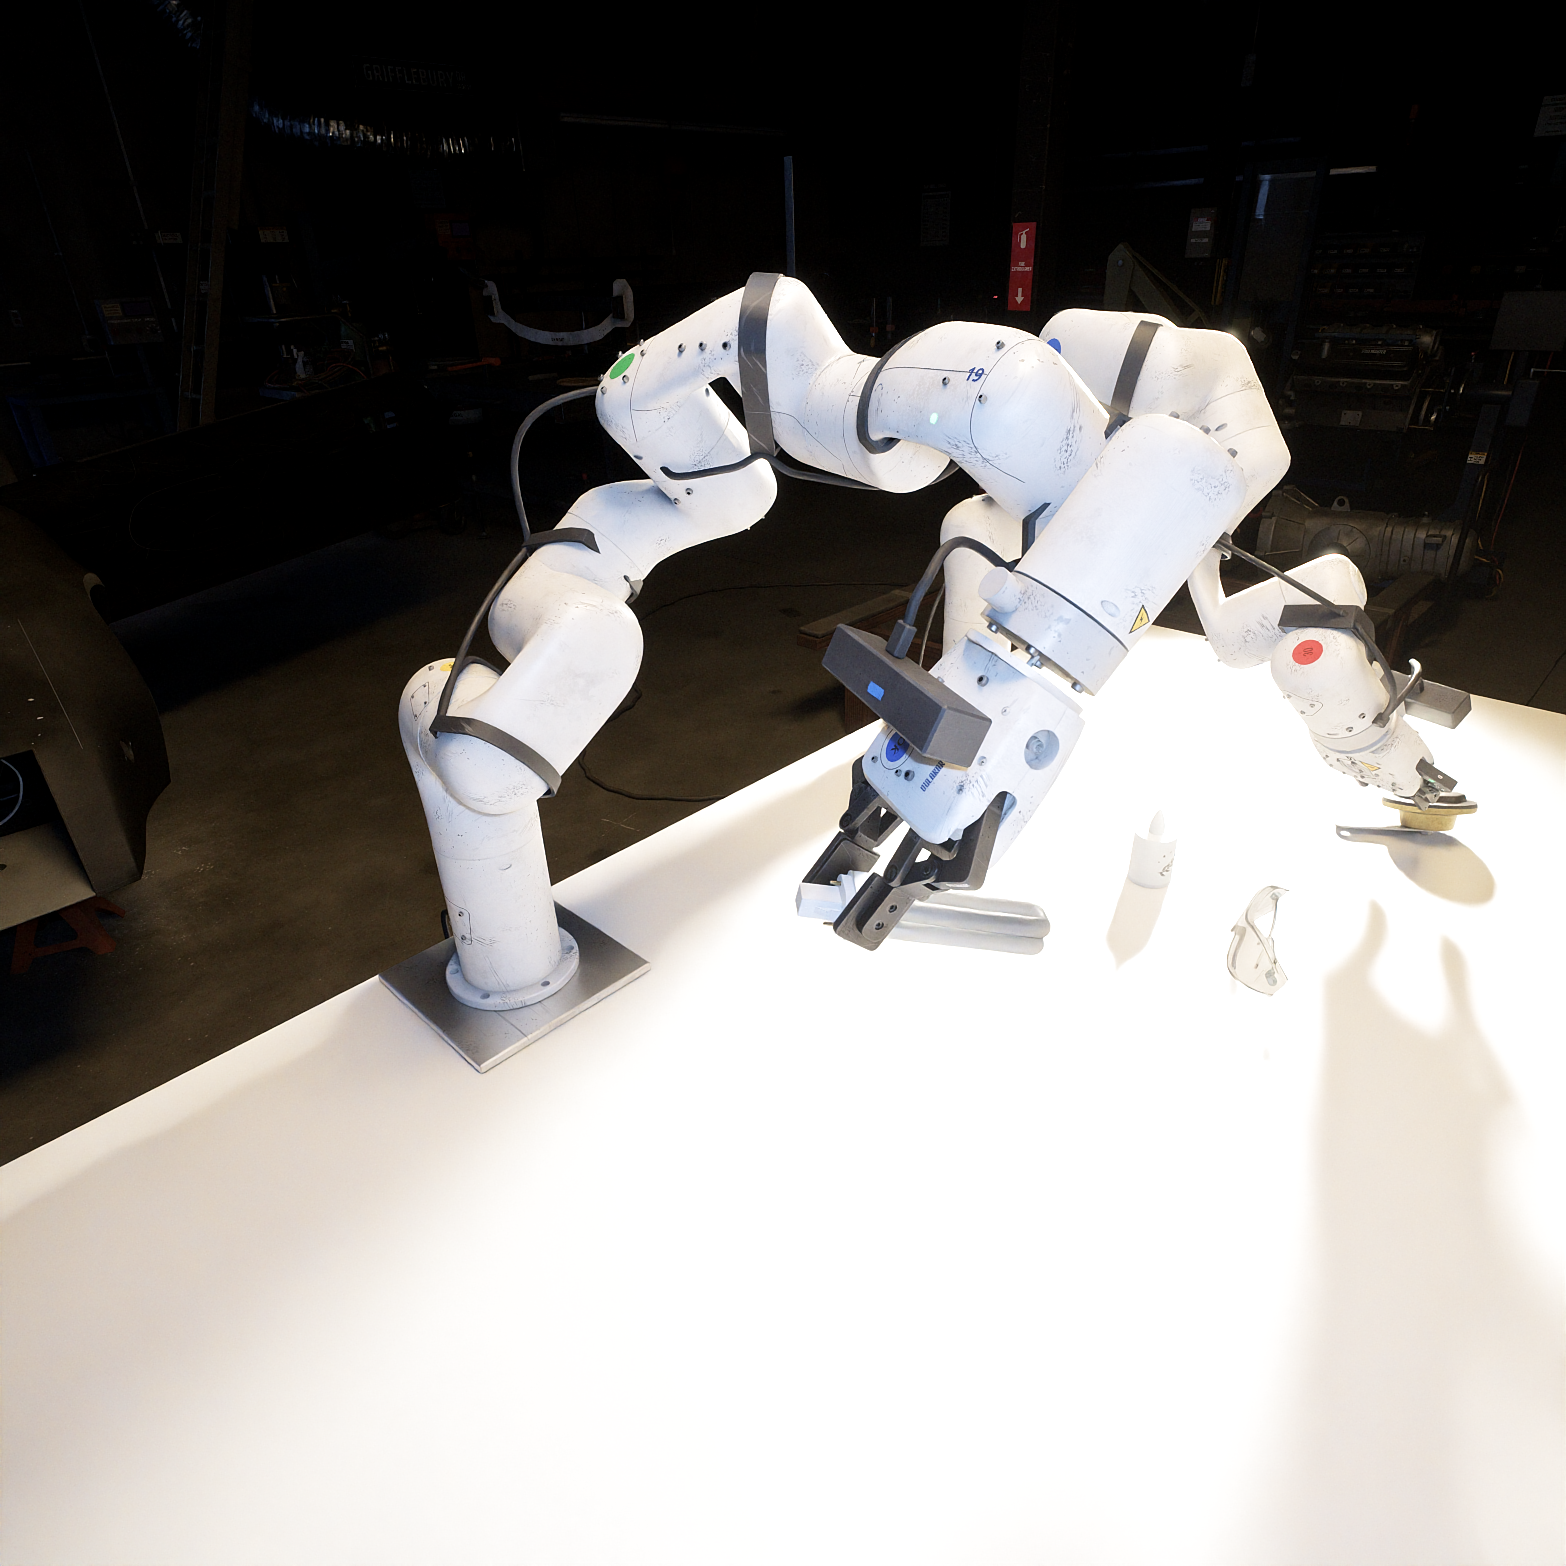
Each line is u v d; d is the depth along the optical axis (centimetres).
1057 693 50.4
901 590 352.4
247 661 442.2
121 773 191.0
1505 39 744.0
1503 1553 52.6
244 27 595.3
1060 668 51.2
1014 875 110.4
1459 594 400.8
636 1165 76.9
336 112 644.1
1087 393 53.0
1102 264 1003.4
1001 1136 78.2
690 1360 63.2
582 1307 66.6
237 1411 61.3
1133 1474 56.5
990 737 50.2
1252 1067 83.8
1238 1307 65.1
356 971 245.4
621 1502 56.1
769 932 102.6
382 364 599.7
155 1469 58.4
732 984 95.5
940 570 531.9
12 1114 207.1
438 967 97.7
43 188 683.7
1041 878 109.7
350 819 312.9
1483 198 785.0
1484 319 758.4
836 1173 75.6
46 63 665.9
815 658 423.3
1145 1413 59.5
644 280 1042.9
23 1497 57.3
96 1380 63.3
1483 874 107.7
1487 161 775.5
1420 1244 68.8
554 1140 79.3
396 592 528.0
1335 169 816.4
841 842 56.8
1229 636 97.4
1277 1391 60.3
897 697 48.6
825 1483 56.6
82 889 180.4
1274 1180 73.8
